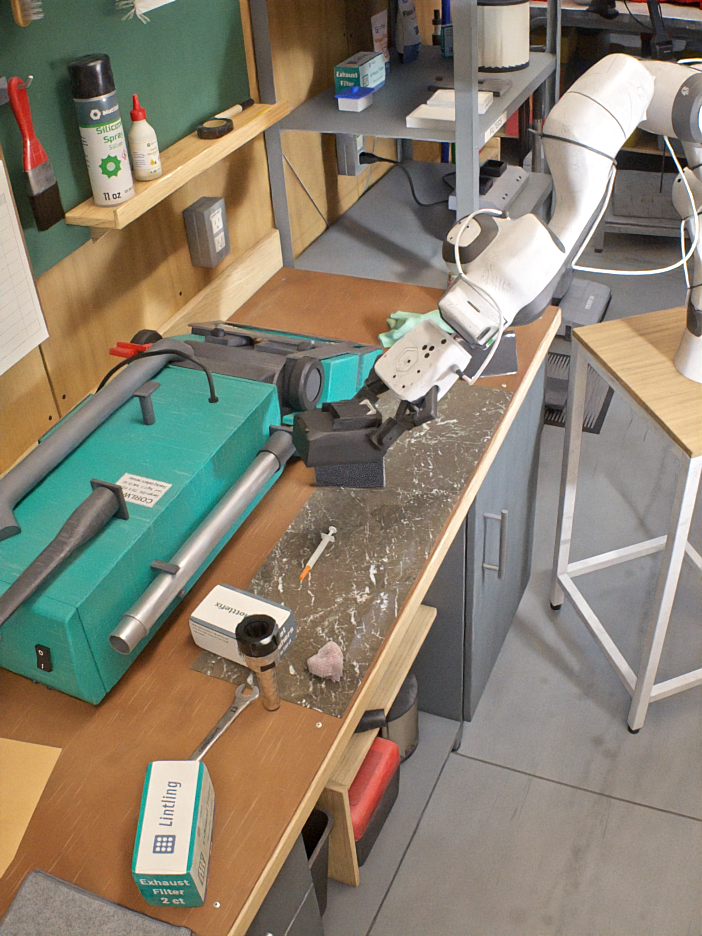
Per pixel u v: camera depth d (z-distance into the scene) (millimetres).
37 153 1242
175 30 1524
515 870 1830
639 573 2475
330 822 1505
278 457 1360
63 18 1269
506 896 1785
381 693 1658
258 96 1865
